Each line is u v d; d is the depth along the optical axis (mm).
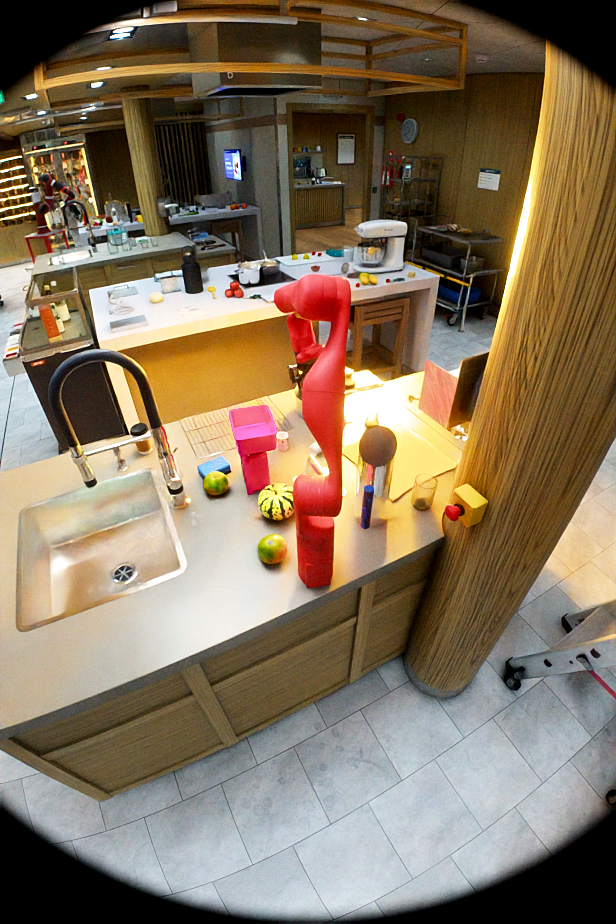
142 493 1438
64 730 909
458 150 4474
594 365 671
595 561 2115
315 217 9159
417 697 1626
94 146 7542
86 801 1302
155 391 2843
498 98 3769
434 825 1263
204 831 1257
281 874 1154
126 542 1402
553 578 2048
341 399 846
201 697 1084
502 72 3588
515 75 3484
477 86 3914
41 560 1258
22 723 768
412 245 5038
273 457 1445
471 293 4551
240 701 1246
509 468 871
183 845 1216
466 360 938
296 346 1227
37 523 1302
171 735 1176
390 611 1377
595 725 1478
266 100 4821
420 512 1233
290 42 2007
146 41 2019
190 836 1242
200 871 1150
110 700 862
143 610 989
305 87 2192
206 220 6229
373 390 1795
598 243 568
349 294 821
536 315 694
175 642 926
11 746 830
